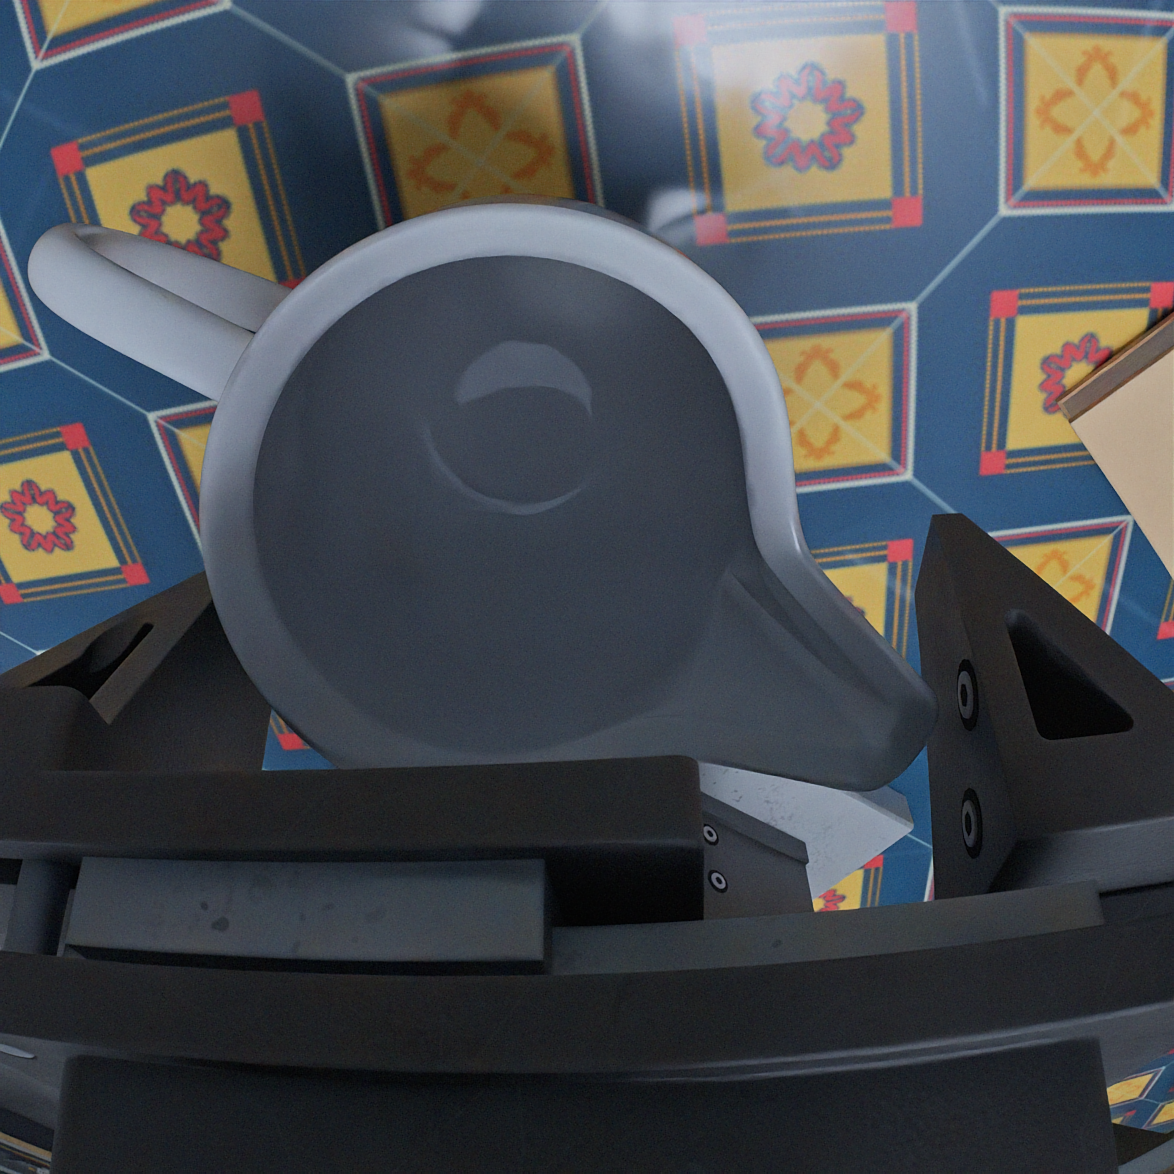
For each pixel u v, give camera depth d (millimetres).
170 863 79
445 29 207
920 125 221
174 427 267
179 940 75
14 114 210
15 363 252
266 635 115
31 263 110
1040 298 248
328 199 231
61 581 297
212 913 76
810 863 361
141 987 70
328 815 78
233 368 110
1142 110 215
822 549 296
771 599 129
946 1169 60
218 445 106
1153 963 63
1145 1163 1650
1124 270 242
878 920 77
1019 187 230
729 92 217
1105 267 242
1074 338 255
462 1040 66
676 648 150
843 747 120
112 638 116
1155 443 259
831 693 127
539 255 106
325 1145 66
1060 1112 61
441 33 208
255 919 76
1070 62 209
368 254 101
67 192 224
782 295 249
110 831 79
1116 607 313
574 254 105
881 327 254
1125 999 62
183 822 79
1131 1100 588
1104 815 96
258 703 133
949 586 120
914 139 223
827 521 291
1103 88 212
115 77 208
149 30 202
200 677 116
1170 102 213
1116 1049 72
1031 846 98
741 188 232
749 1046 64
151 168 222
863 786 119
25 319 244
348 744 117
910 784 362
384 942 74
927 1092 64
